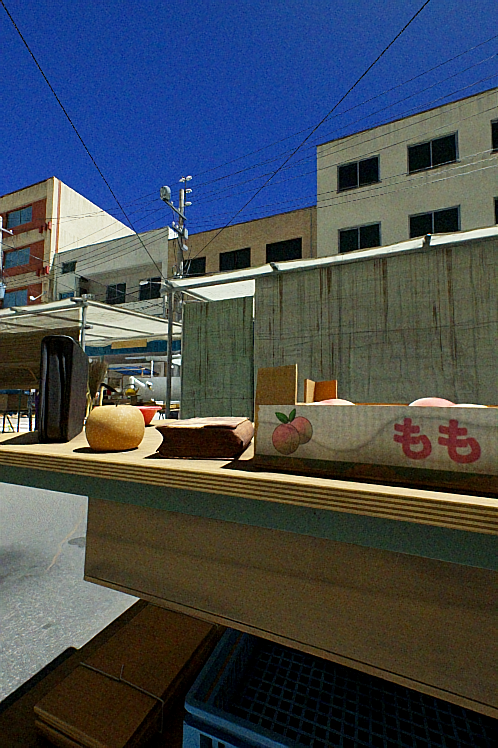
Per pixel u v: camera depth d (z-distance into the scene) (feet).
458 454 0.940
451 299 7.468
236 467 1.209
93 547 1.549
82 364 2.243
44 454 1.501
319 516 1.094
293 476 1.076
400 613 1.024
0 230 62.421
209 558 1.302
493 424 0.910
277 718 2.078
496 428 0.907
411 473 0.986
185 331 10.998
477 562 0.915
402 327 7.818
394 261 8.044
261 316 9.330
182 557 1.352
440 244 7.723
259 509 1.180
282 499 1.036
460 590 0.968
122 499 1.438
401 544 0.991
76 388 2.038
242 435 1.419
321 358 8.561
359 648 1.062
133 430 1.559
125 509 1.492
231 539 1.271
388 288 8.069
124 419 1.534
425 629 0.995
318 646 1.112
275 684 2.291
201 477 1.161
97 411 1.546
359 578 1.078
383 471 1.019
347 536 1.054
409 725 2.044
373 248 8.190
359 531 1.041
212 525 1.308
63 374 1.852
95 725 1.895
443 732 2.051
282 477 1.061
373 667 1.042
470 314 7.336
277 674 2.372
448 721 2.119
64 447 1.676
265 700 2.230
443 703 2.186
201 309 10.813
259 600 1.206
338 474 1.077
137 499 1.405
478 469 0.919
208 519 1.318
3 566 5.534
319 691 2.246
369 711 2.115
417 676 0.994
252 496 1.078
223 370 10.282
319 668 2.476
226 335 10.341
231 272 9.827
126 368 41.800
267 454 1.184
